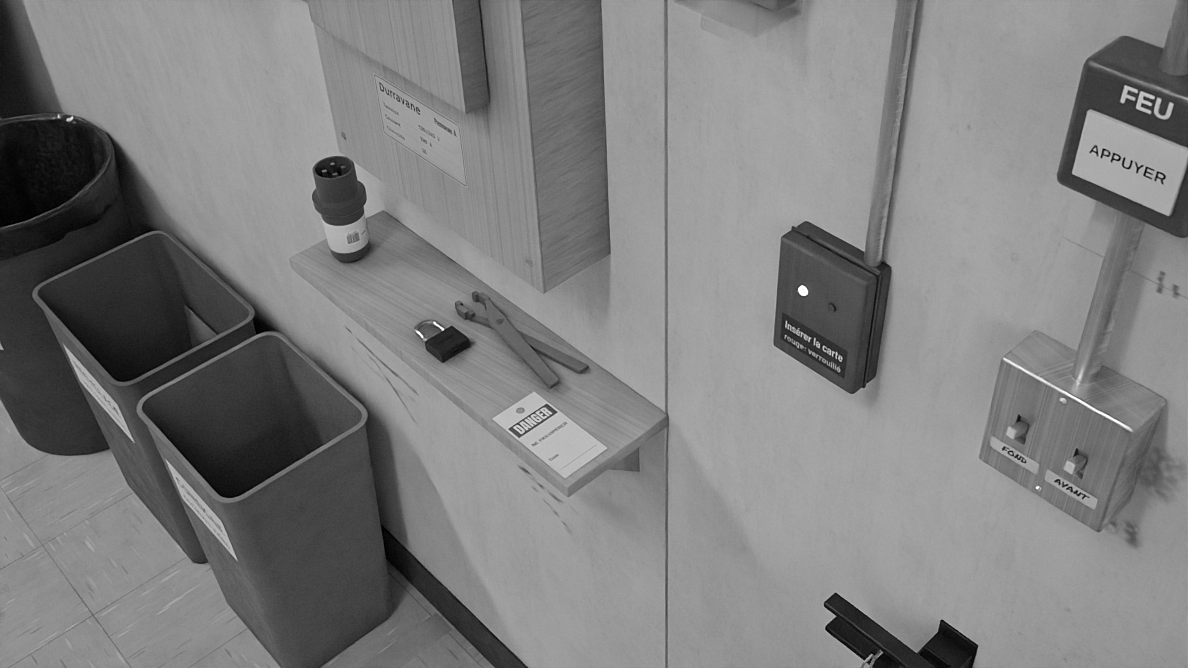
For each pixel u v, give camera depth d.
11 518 2.496
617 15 1.091
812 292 1.012
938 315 0.964
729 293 1.156
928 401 1.018
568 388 1.378
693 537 1.427
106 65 2.286
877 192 0.931
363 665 2.199
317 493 1.958
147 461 2.191
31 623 2.298
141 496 2.474
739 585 1.398
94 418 2.564
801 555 1.272
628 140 1.165
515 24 1.052
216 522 1.957
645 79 1.103
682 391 1.298
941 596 1.126
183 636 2.262
